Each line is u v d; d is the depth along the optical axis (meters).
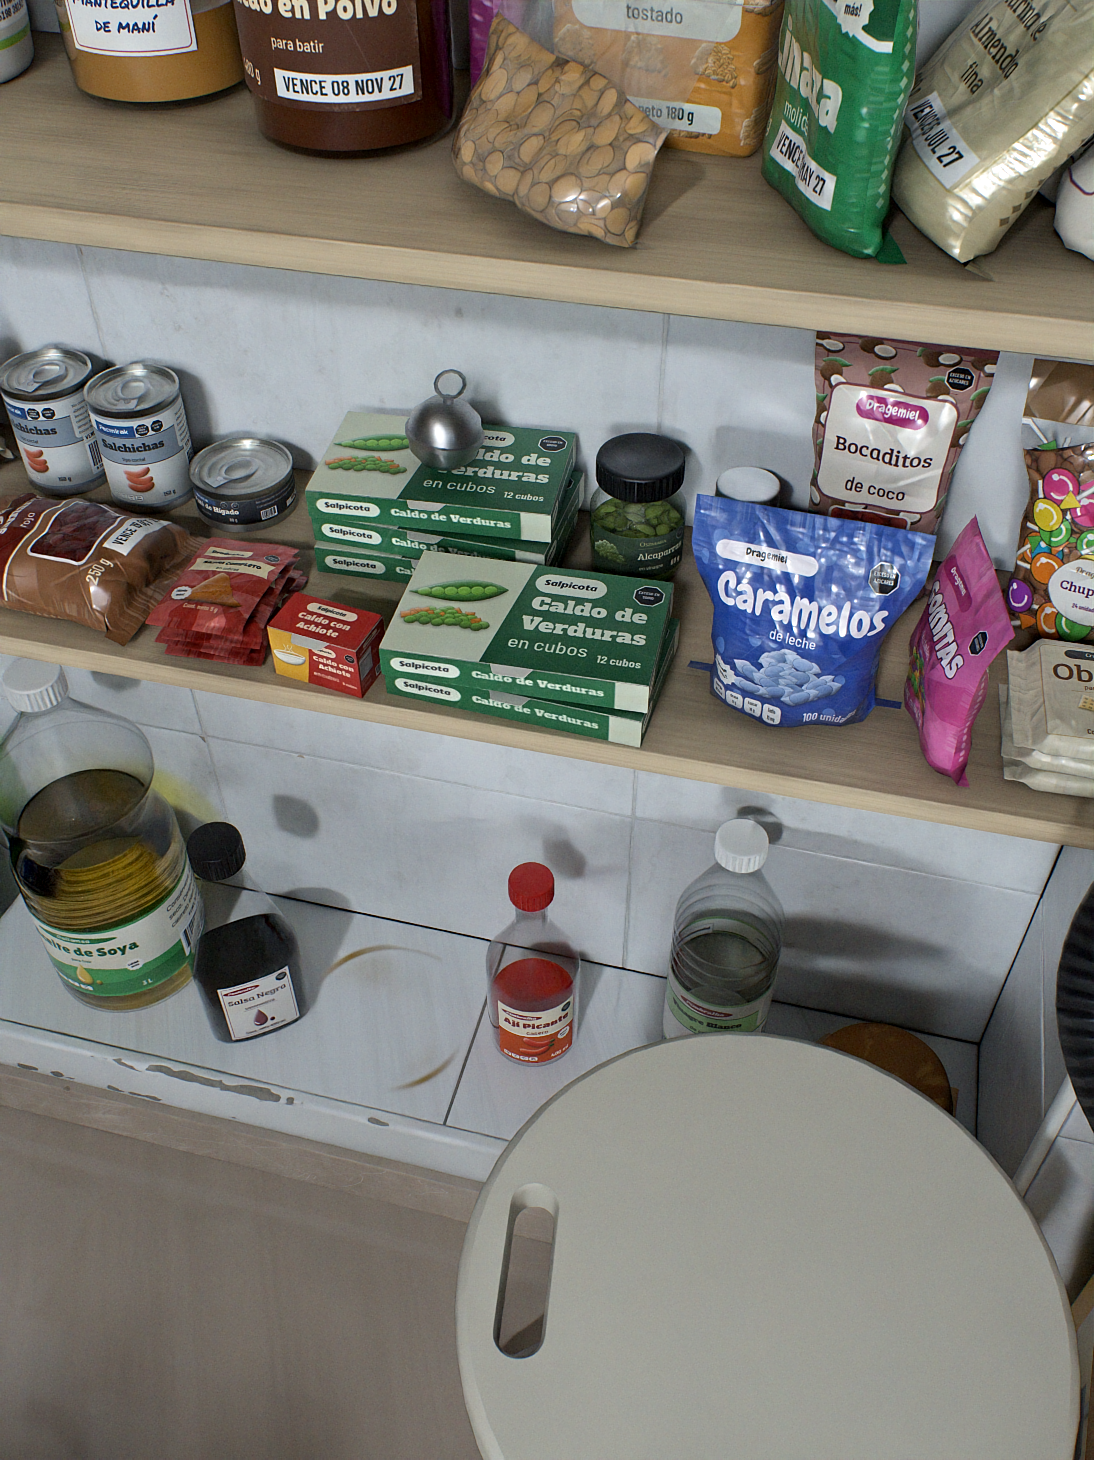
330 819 1.099
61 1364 1.023
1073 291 0.479
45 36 0.684
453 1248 1.086
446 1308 1.052
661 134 0.481
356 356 0.781
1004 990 1.020
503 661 0.658
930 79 0.520
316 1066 1.073
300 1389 1.009
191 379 0.823
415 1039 1.091
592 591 0.697
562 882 1.078
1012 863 0.933
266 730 1.040
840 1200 0.667
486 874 1.097
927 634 0.642
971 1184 0.673
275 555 0.741
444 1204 1.087
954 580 0.637
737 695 0.667
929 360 0.654
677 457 0.722
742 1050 0.728
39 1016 1.108
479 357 0.760
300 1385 1.011
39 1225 1.101
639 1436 0.589
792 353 0.710
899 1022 1.093
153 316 0.798
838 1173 0.677
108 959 1.051
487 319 0.742
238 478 0.795
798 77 0.504
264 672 0.711
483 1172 1.048
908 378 0.665
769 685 0.650
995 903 0.966
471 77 0.581
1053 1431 0.591
